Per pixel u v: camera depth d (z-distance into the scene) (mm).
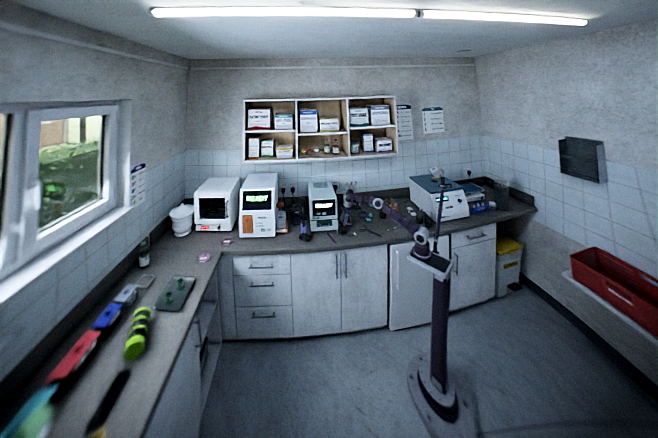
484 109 2261
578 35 1349
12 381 568
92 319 755
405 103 2251
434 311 1028
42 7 707
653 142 940
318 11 849
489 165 2151
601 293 962
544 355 1077
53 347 646
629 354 1025
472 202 1828
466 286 1438
